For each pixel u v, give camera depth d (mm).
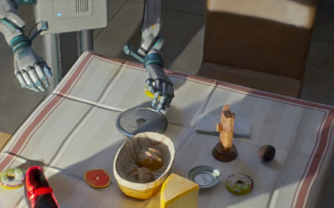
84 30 3165
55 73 3247
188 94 2651
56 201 2140
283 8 3182
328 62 4192
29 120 2520
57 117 2541
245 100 2629
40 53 4214
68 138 2459
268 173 2345
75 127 2503
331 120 2544
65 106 2588
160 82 2505
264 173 2345
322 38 4381
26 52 2309
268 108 2597
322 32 4432
